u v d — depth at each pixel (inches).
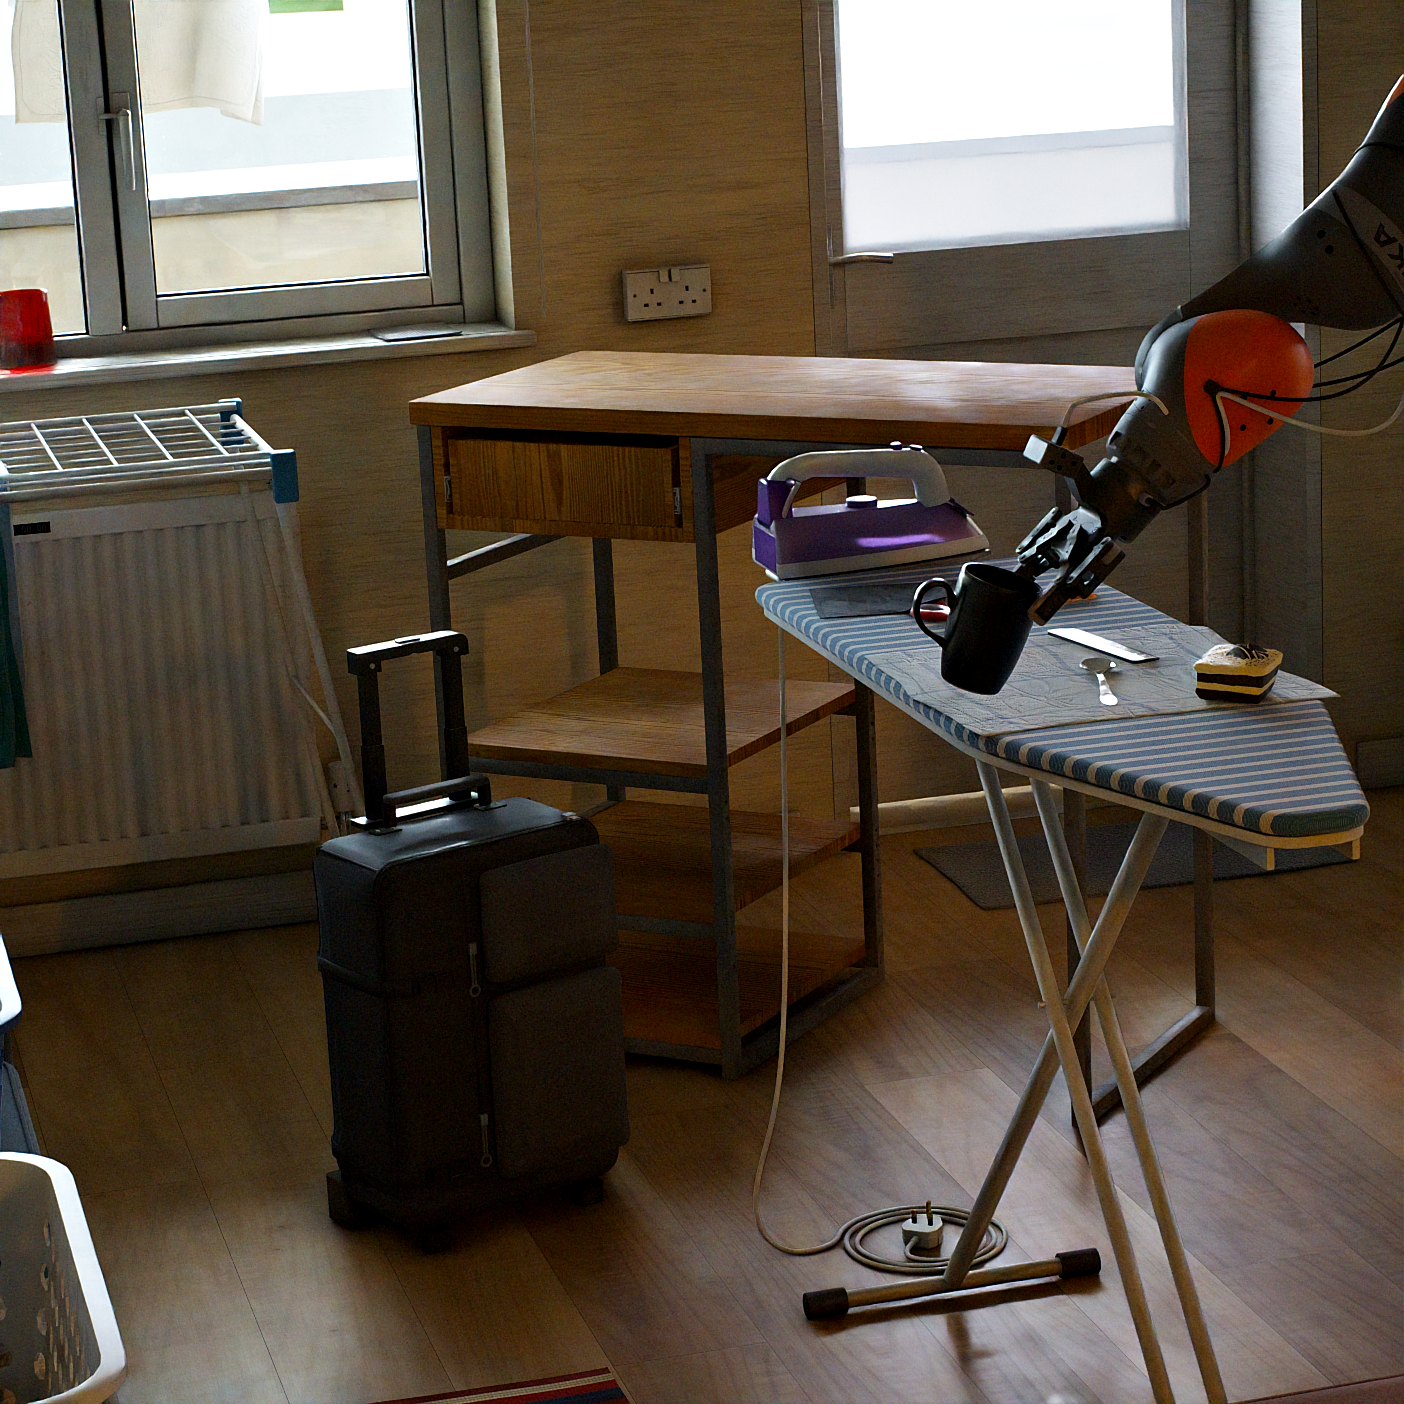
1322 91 246.82
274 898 238.76
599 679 223.04
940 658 151.34
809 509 172.02
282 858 238.80
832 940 222.13
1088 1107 149.99
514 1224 185.98
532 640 240.17
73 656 228.45
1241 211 257.37
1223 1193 185.41
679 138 235.39
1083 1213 183.71
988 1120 197.44
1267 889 236.65
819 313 240.58
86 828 231.22
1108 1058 206.26
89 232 231.90
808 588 166.49
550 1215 186.96
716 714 200.50
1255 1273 175.13
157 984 228.21
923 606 159.67
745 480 203.31
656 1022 208.52
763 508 170.92
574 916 182.11
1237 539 263.62
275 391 231.86
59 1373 116.30
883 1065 206.96
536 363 236.10
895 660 151.35
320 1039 216.22
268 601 231.28
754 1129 197.84
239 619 230.83
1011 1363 166.37
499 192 235.27
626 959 220.42
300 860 239.16
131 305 234.04
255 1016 221.05
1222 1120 195.68
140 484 201.62
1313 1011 212.47
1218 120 256.09
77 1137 201.64
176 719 231.35
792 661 245.47
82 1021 221.67
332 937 181.20
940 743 260.81
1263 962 221.87
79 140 230.46
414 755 239.70
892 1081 204.27
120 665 229.39
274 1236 185.91
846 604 162.47
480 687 239.91
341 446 233.81
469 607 238.50
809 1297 172.03
